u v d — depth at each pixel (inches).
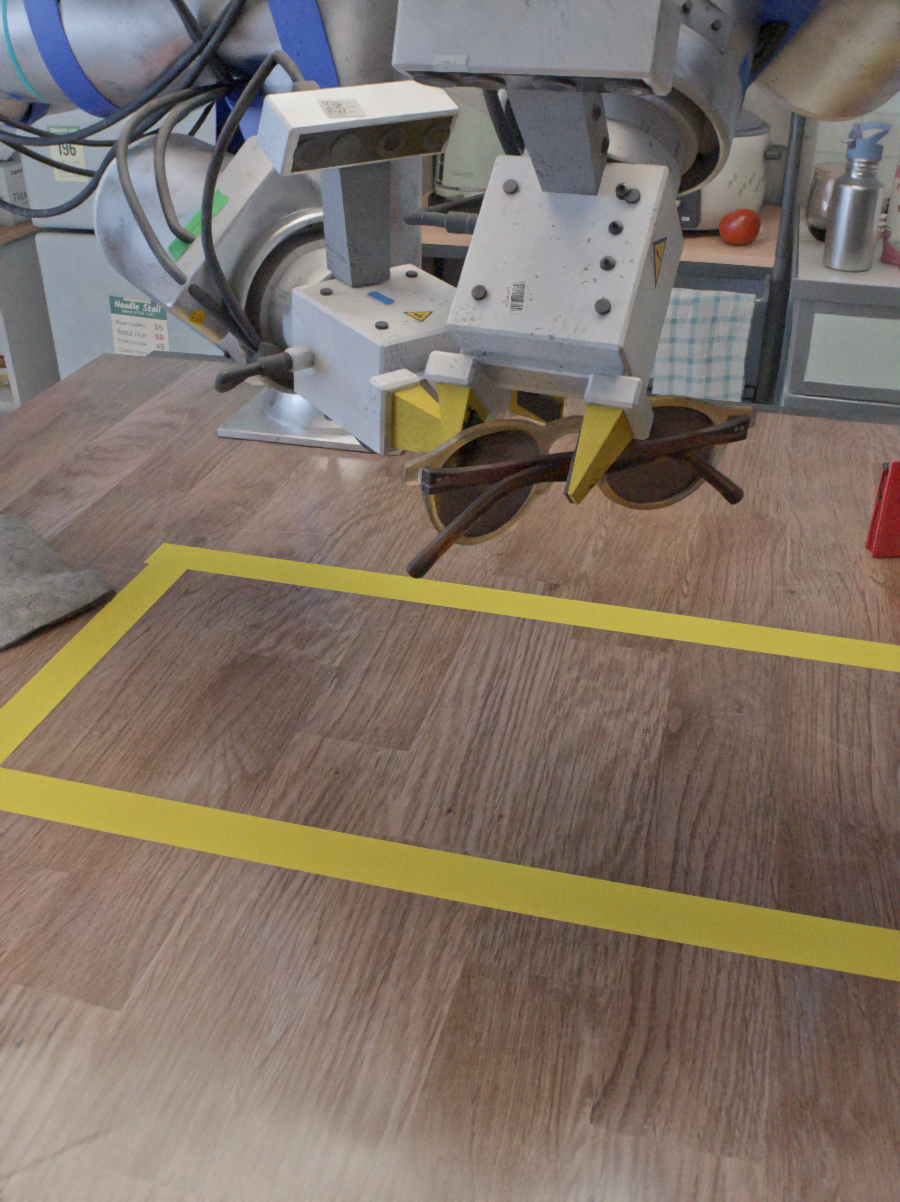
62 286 73.29
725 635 31.36
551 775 26.34
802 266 65.43
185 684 29.58
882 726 27.77
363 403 19.81
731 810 25.23
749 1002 20.71
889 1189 17.47
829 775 26.21
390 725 28.02
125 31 24.37
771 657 30.42
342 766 26.69
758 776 26.22
